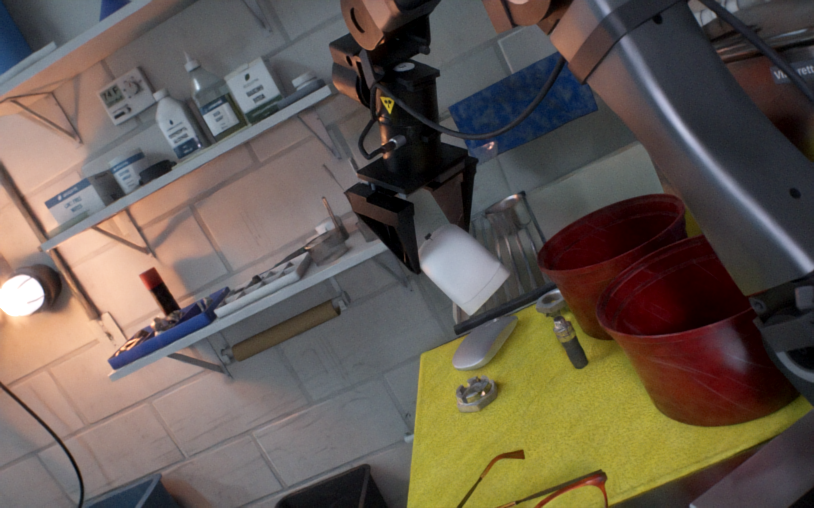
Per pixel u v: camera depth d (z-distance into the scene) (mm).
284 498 1840
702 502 445
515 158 1547
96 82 1546
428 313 1676
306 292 1677
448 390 811
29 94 1474
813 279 335
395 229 718
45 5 1500
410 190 664
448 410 766
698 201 371
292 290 1396
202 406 1795
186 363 1758
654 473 515
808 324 335
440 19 1464
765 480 435
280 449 1821
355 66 673
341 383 1749
